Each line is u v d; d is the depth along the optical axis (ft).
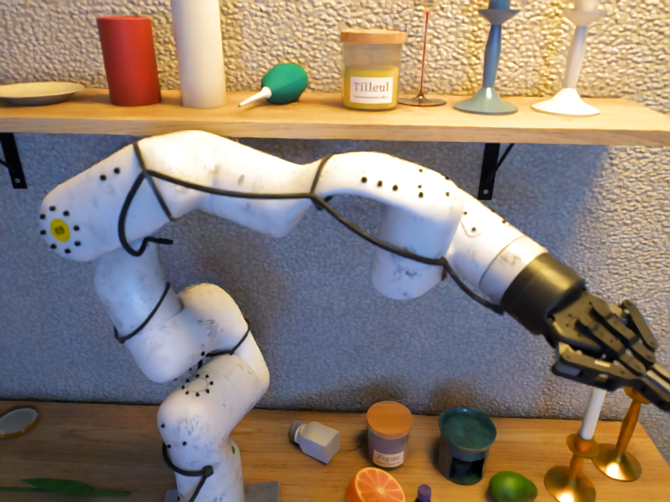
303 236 3.046
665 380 1.486
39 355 3.512
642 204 2.887
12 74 2.688
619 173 2.812
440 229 1.567
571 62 2.211
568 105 2.234
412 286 1.730
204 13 2.095
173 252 3.123
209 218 3.015
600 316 1.596
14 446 3.280
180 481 2.337
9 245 3.140
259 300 3.255
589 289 3.139
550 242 3.009
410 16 2.502
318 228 3.020
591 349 1.539
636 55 2.545
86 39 2.599
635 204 2.888
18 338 3.454
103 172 1.639
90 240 1.731
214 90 2.238
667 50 2.530
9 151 2.861
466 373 3.456
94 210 1.675
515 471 3.156
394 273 1.710
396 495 2.780
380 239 1.714
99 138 2.824
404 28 2.527
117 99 2.268
